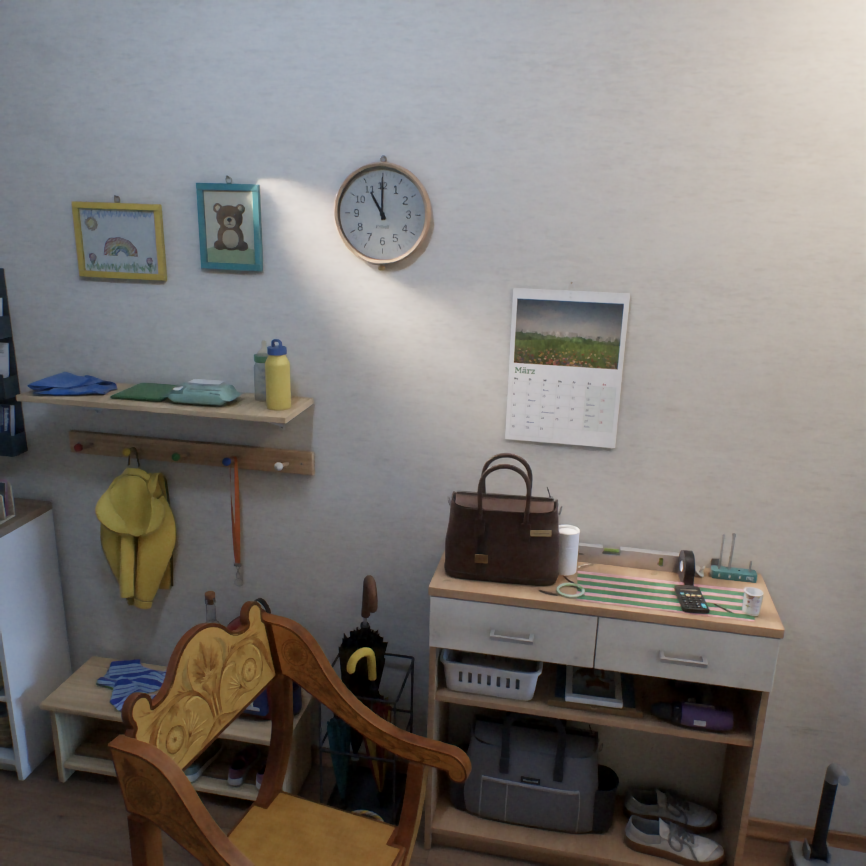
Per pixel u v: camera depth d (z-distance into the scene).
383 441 2.259
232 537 2.389
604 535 2.207
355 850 1.799
